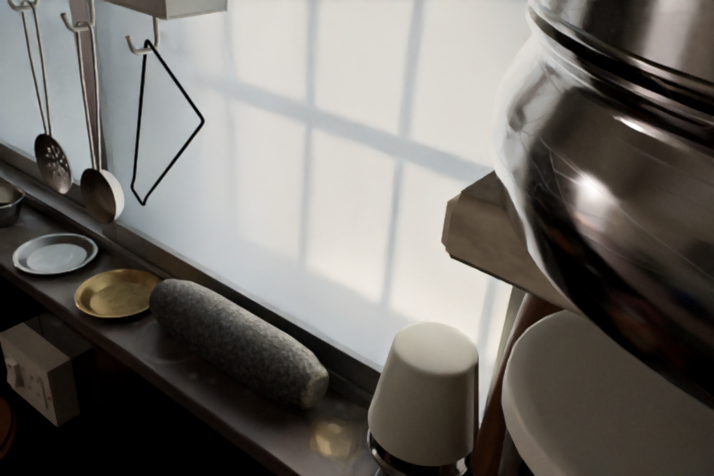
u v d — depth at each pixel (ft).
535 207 0.459
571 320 0.994
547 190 0.442
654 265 0.368
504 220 0.615
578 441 0.793
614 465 0.766
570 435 0.800
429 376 1.575
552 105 0.460
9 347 2.814
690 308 0.355
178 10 1.772
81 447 3.022
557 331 0.970
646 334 0.394
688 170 0.359
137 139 2.073
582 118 0.428
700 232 0.349
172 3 1.749
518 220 0.505
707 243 0.346
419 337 1.685
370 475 1.951
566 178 0.426
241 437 2.052
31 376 2.783
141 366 2.295
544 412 0.829
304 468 1.956
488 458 1.581
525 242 0.509
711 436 0.817
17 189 3.054
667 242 0.362
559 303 0.601
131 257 2.762
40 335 2.838
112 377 2.548
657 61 0.358
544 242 0.460
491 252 0.624
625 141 0.394
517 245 0.604
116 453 2.796
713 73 0.331
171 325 2.287
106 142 2.599
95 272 2.727
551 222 0.442
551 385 0.873
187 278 2.584
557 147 0.440
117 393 2.573
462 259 0.663
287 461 1.973
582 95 0.435
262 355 2.086
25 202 3.176
